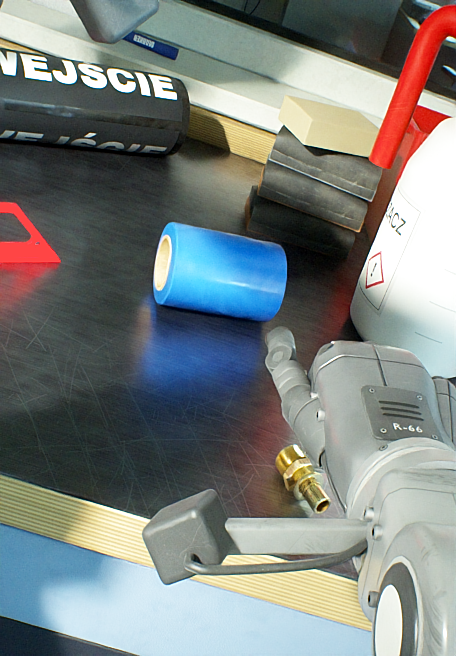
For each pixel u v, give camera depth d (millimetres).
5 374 529
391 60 4217
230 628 552
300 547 296
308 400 400
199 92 1045
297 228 855
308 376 442
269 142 1046
